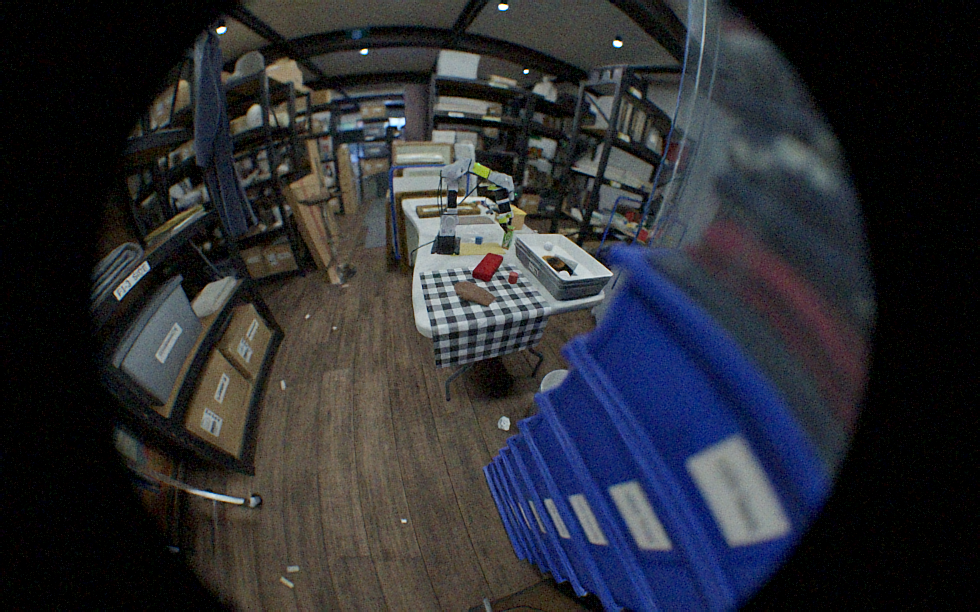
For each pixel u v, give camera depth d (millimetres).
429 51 2160
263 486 569
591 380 198
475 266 873
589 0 644
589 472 212
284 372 1106
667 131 1735
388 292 1855
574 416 243
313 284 1842
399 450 928
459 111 2329
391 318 1621
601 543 176
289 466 706
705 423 93
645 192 1928
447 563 548
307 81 2252
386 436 970
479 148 3314
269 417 858
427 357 1392
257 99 944
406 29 1359
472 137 2655
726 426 77
